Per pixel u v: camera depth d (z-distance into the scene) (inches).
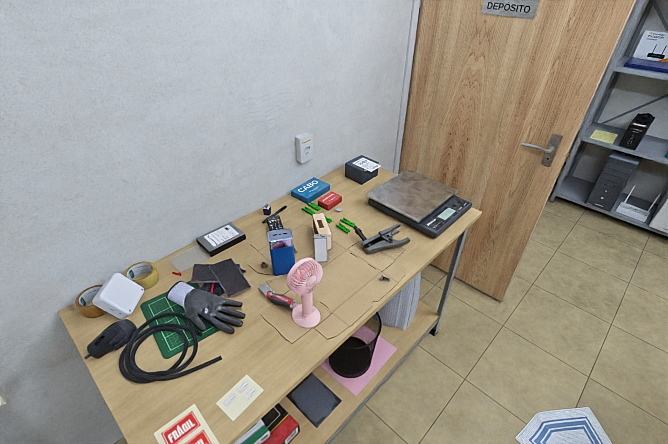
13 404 44.48
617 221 113.01
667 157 96.00
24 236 37.56
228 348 39.20
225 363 37.80
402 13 65.33
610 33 51.63
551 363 74.54
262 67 49.29
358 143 72.76
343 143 69.26
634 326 81.92
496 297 87.18
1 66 30.87
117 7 34.89
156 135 42.90
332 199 59.99
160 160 44.57
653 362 74.88
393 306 69.76
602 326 81.86
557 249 102.44
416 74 74.58
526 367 73.80
